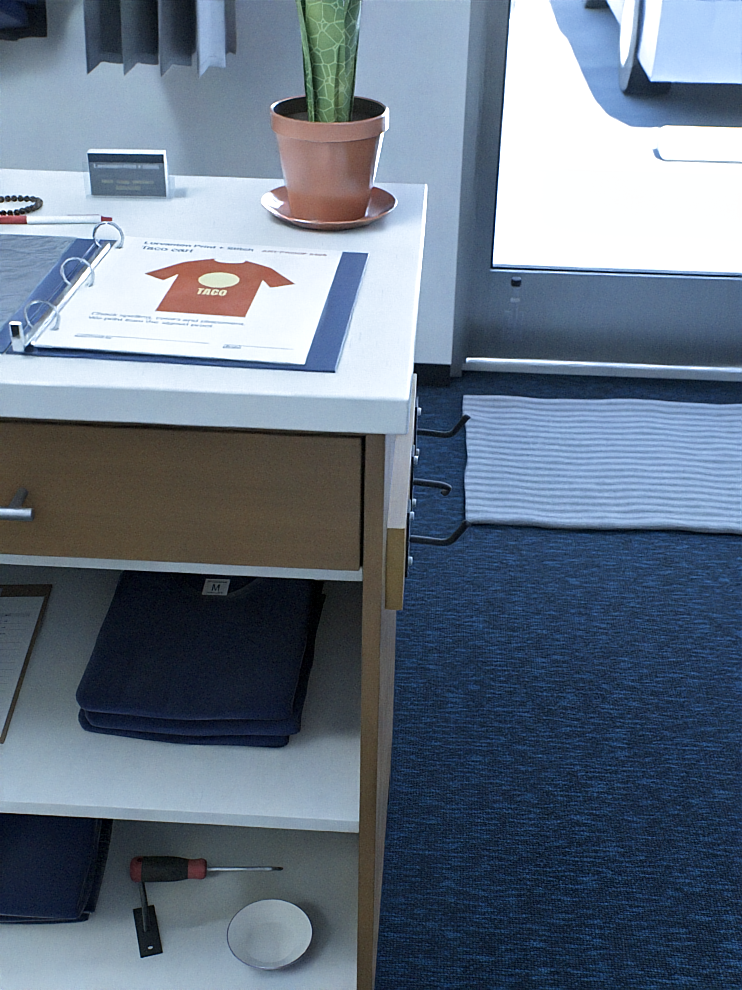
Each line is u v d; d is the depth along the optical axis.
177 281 1.250
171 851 1.747
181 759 1.440
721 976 1.703
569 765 2.048
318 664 1.592
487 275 3.254
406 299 1.240
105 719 1.442
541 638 2.338
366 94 2.892
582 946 1.741
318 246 1.367
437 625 2.368
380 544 1.163
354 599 1.714
